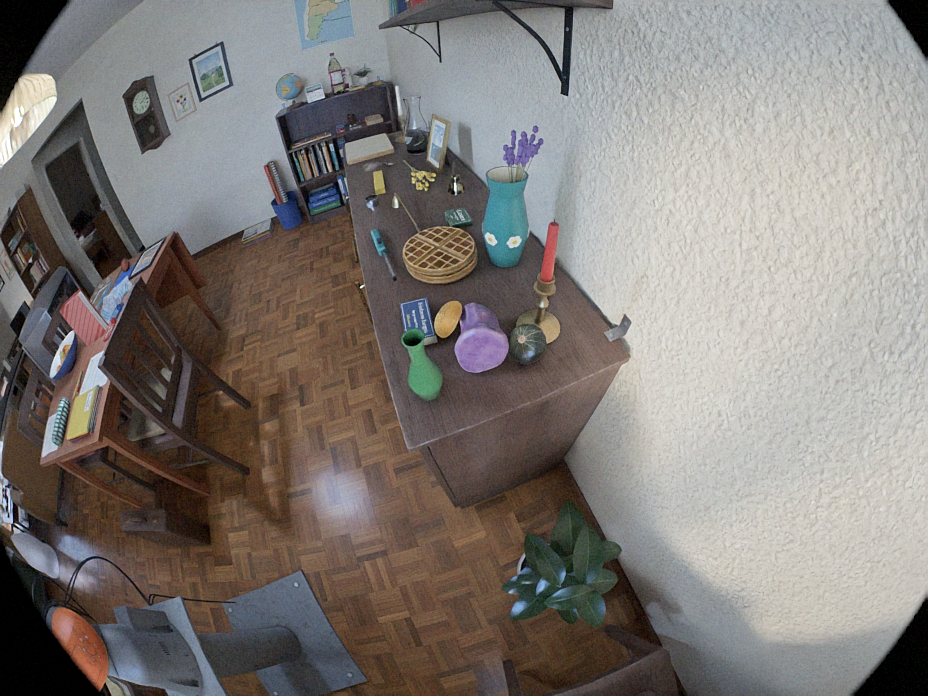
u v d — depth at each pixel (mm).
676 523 575
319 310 1833
